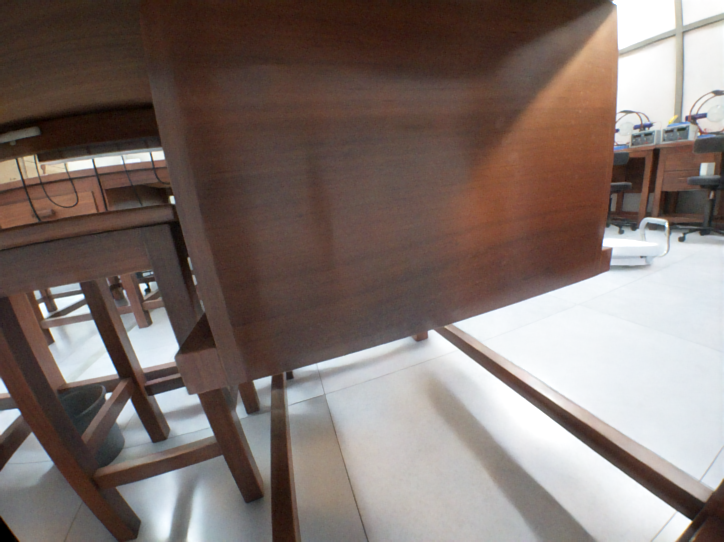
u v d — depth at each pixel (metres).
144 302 1.281
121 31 0.300
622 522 0.327
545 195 0.270
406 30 0.182
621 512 0.341
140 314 1.269
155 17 0.130
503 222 0.257
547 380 0.669
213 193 0.165
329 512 0.418
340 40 0.169
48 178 0.980
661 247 1.727
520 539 0.342
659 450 0.421
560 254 0.301
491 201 0.245
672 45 2.112
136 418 0.660
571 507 0.370
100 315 0.482
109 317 0.490
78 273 0.278
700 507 0.228
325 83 0.172
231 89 0.154
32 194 0.987
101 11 0.254
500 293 0.279
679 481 0.261
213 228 0.170
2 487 0.375
